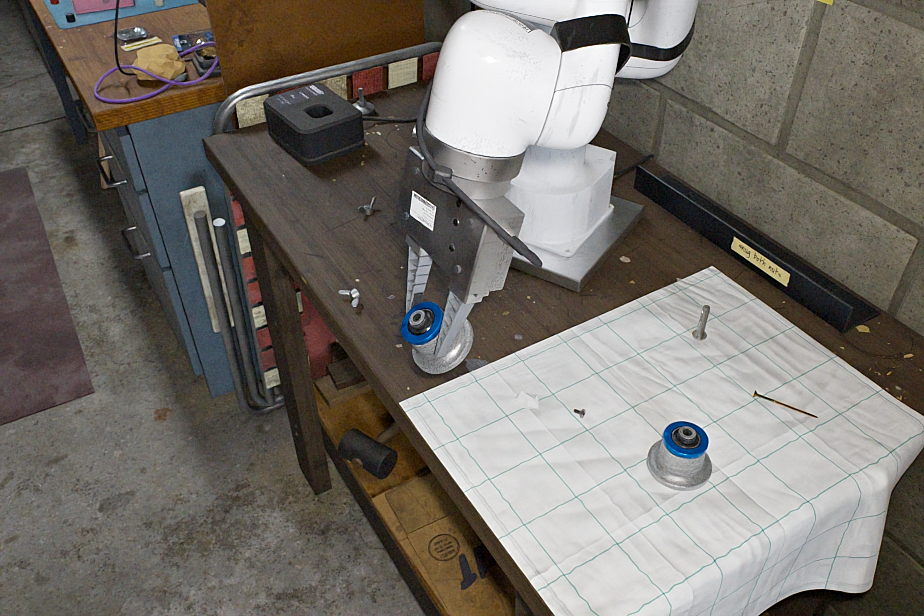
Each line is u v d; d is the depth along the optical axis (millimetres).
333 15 1501
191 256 1661
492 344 884
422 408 812
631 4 827
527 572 672
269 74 1496
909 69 805
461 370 854
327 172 1160
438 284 964
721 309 925
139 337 2079
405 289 957
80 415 1876
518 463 758
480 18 535
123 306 2173
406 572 1371
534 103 539
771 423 794
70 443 1813
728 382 837
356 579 1553
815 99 911
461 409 810
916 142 825
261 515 1665
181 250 1641
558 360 863
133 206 1704
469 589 1259
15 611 1507
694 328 900
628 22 821
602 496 730
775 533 697
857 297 936
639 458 762
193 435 1829
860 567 800
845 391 826
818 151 932
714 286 957
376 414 1558
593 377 843
